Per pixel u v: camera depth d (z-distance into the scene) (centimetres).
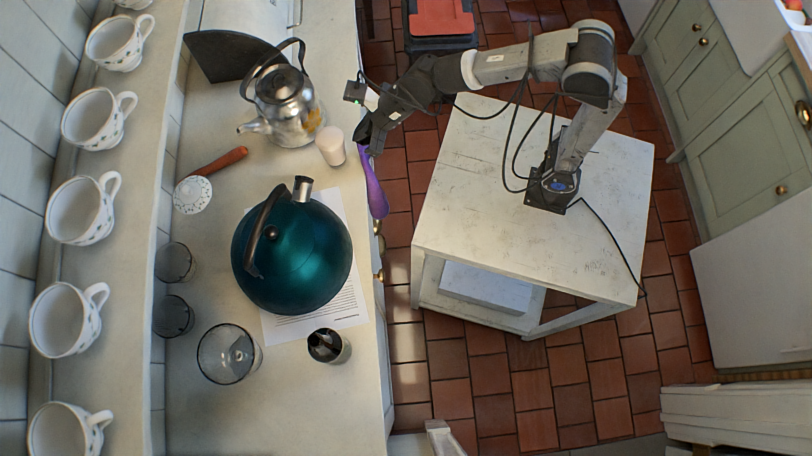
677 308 171.9
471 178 94.2
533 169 94.1
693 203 184.0
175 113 99.4
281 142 95.5
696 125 167.8
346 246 87.1
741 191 145.5
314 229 80.6
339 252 84.3
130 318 50.3
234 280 90.1
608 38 53.5
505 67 58.5
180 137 101.1
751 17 122.9
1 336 44.7
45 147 55.6
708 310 163.0
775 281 125.5
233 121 101.9
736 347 146.1
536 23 218.2
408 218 186.7
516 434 159.4
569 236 89.8
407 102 65.8
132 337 49.6
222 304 88.6
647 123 198.8
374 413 81.6
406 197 189.6
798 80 111.3
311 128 94.2
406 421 162.0
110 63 56.8
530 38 57.2
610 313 95.0
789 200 117.1
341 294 88.7
